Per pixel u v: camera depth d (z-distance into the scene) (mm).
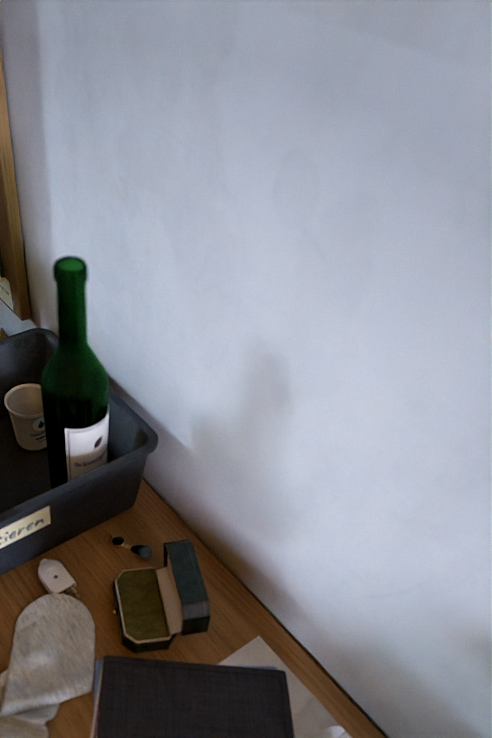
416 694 457
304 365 390
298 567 514
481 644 375
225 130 352
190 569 516
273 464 473
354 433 381
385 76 262
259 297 395
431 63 244
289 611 564
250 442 485
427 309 297
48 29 451
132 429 601
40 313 740
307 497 455
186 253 439
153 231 460
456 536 350
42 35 461
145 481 712
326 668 556
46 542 605
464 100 240
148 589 572
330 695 539
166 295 487
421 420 332
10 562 592
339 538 446
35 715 505
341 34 269
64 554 629
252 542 561
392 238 295
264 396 441
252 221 368
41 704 509
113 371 641
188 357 503
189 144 383
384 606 439
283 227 350
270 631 578
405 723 489
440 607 390
